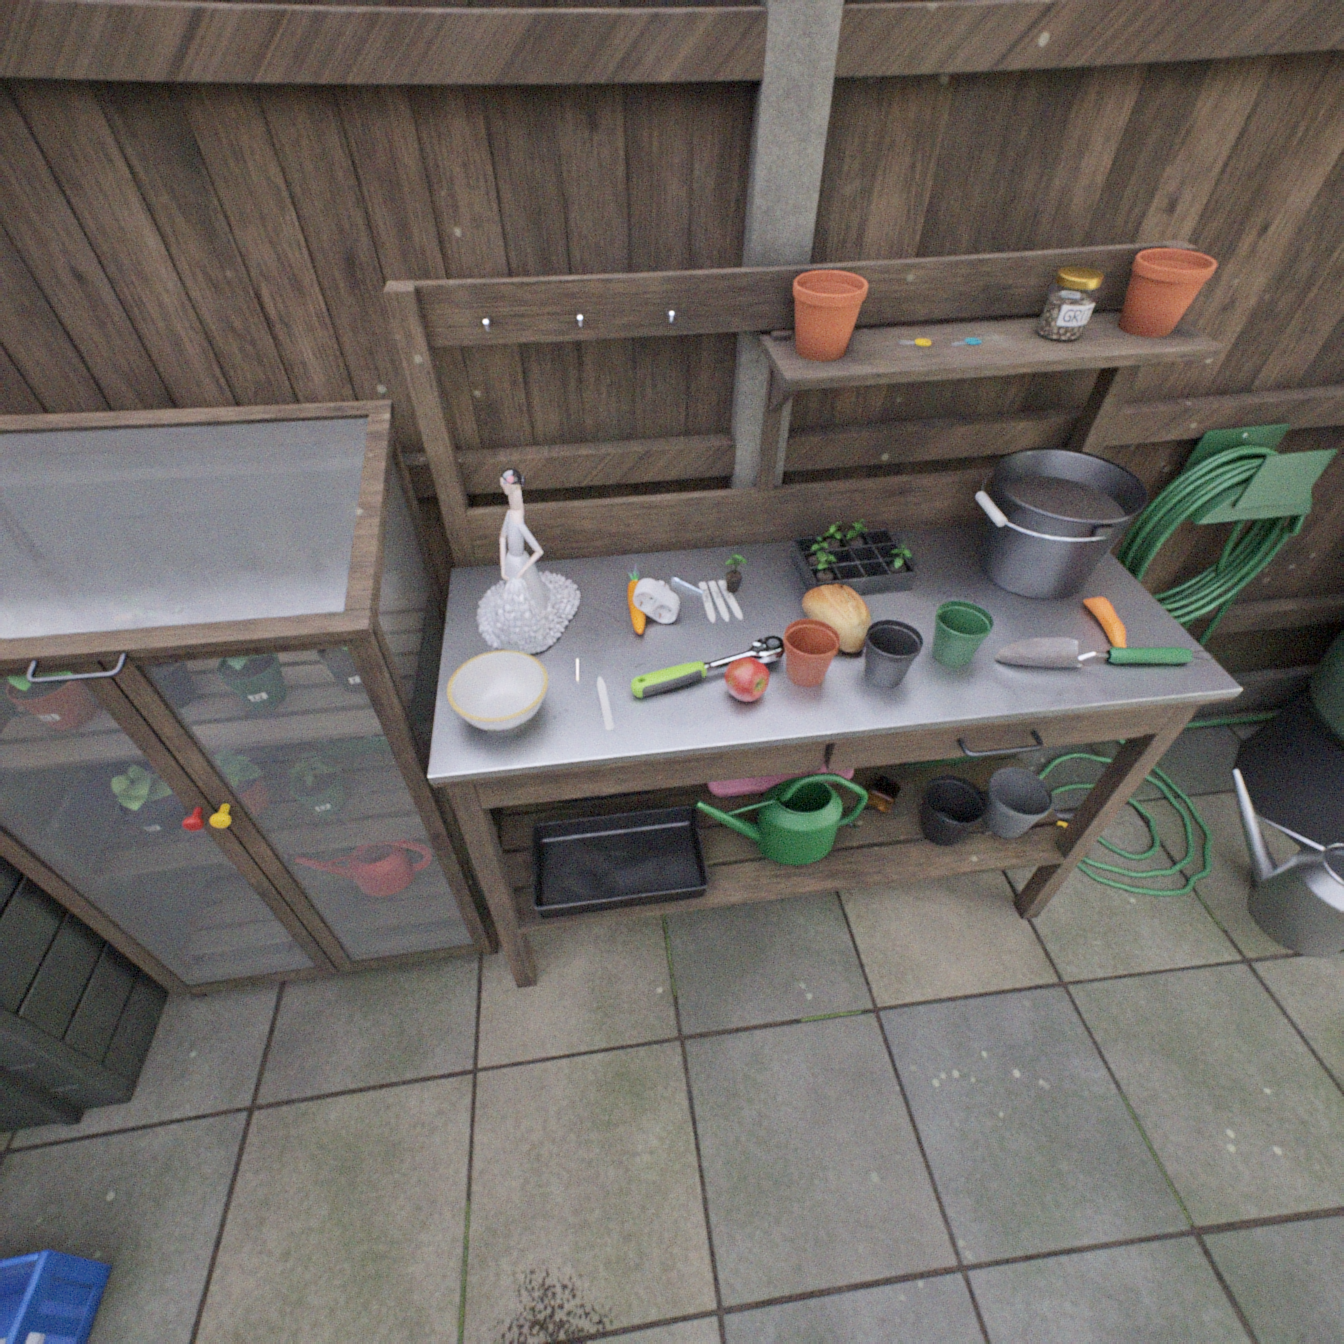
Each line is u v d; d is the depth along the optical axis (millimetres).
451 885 1486
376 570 1038
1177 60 1088
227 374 1243
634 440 1412
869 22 1003
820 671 1181
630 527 1429
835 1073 1591
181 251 1116
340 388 1278
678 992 1708
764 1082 1578
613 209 1147
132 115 1006
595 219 1154
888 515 1497
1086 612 1346
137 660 983
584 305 1155
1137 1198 1449
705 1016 1671
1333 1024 1678
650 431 1414
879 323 1330
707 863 1629
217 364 1226
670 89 1057
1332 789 1901
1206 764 2183
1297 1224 1428
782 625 1321
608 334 1191
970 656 1226
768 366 1259
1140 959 1773
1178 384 1510
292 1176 1467
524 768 1100
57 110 994
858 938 1801
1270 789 2037
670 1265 1370
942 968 1751
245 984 1649
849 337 1150
